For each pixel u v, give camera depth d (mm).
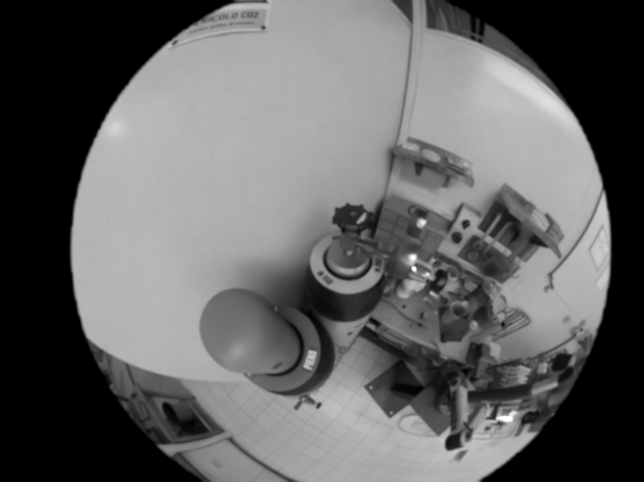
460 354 614
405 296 813
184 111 84
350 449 720
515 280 701
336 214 260
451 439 150
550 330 501
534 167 324
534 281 579
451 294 839
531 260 556
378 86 352
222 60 67
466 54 176
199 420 522
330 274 325
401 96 503
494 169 501
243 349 106
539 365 444
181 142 107
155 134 67
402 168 821
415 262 251
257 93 149
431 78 390
